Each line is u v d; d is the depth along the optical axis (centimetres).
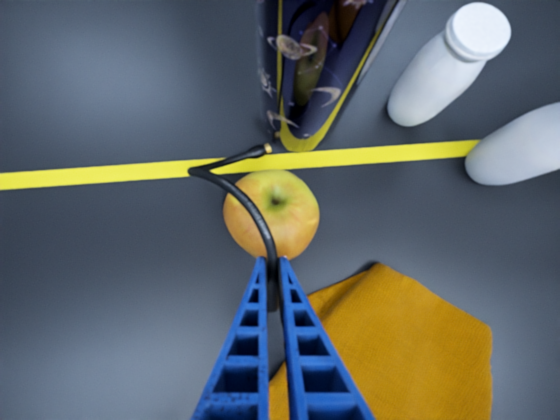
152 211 27.0
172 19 30.7
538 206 27.1
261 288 15.3
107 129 28.5
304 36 13.5
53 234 26.6
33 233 26.7
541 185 27.5
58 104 29.0
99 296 25.7
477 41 18.5
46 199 27.2
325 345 12.1
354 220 26.9
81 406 24.1
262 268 17.0
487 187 27.4
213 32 30.4
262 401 10.0
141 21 30.7
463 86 21.5
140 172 27.7
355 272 26.0
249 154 27.0
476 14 18.9
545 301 25.6
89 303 25.5
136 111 28.8
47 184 27.5
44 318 25.3
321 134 24.4
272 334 25.1
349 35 13.2
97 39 30.3
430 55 21.0
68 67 29.7
